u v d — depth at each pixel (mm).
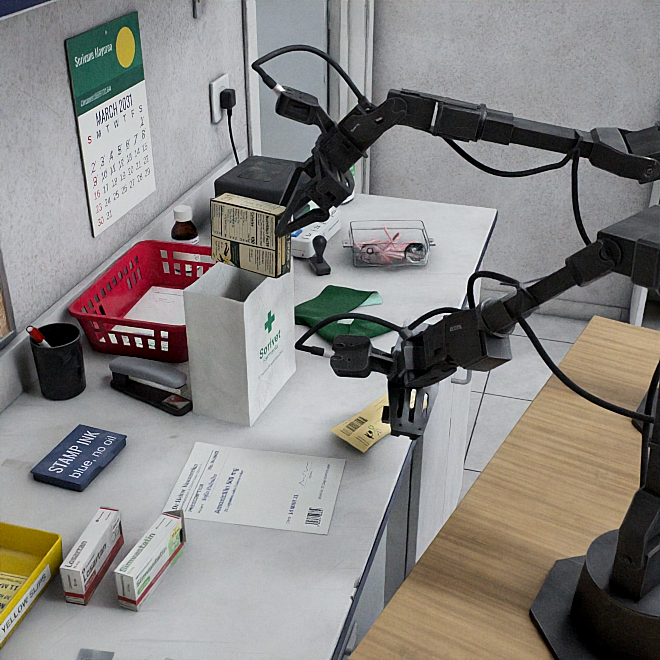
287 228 1153
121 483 1205
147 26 1629
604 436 1269
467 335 989
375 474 1220
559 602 997
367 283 1700
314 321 1544
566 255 3318
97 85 1488
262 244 1185
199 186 1904
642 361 1438
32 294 1406
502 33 3015
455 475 2193
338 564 1078
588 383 1384
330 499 1174
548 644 953
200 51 1853
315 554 1092
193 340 1276
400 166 3339
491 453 2720
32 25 1310
